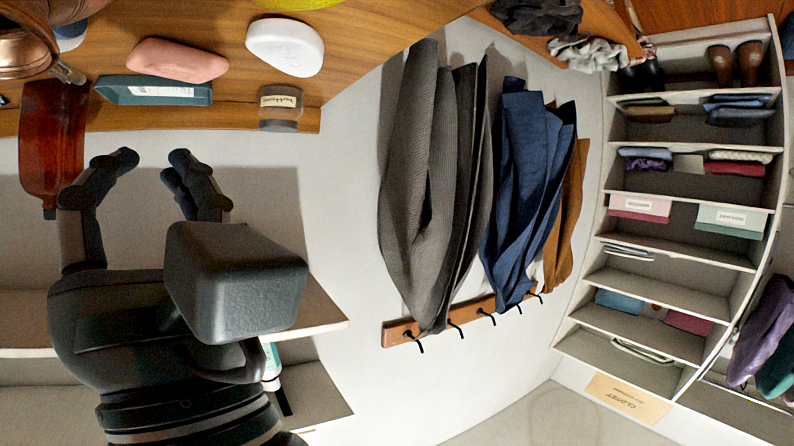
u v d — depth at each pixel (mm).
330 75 281
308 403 414
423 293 510
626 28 416
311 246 509
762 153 496
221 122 366
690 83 840
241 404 58
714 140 820
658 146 883
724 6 360
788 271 528
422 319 570
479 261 767
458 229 485
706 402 581
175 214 374
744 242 731
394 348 686
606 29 448
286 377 489
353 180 522
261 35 136
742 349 547
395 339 651
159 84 218
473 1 123
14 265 217
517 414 1318
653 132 1105
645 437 835
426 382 814
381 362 676
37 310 194
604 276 1251
